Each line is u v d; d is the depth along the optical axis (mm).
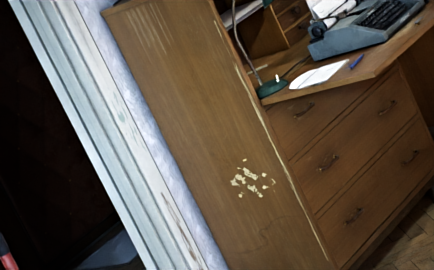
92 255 5842
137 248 4156
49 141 5959
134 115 4028
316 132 3984
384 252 4296
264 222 4011
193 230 4132
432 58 4834
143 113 4060
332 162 3966
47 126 5971
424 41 4819
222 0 4434
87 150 4070
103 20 4004
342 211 4008
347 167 4071
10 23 5910
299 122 3929
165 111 4034
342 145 4073
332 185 3995
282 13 4382
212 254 4178
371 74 3522
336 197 3999
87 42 3918
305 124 3949
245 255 4133
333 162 3970
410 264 4099
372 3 3978
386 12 3901
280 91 3800
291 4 4439
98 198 6130
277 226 3986
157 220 4042
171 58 3909
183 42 3848
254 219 4031
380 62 3572
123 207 4107
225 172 4007
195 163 4066
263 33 4409
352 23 3834
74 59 3912
